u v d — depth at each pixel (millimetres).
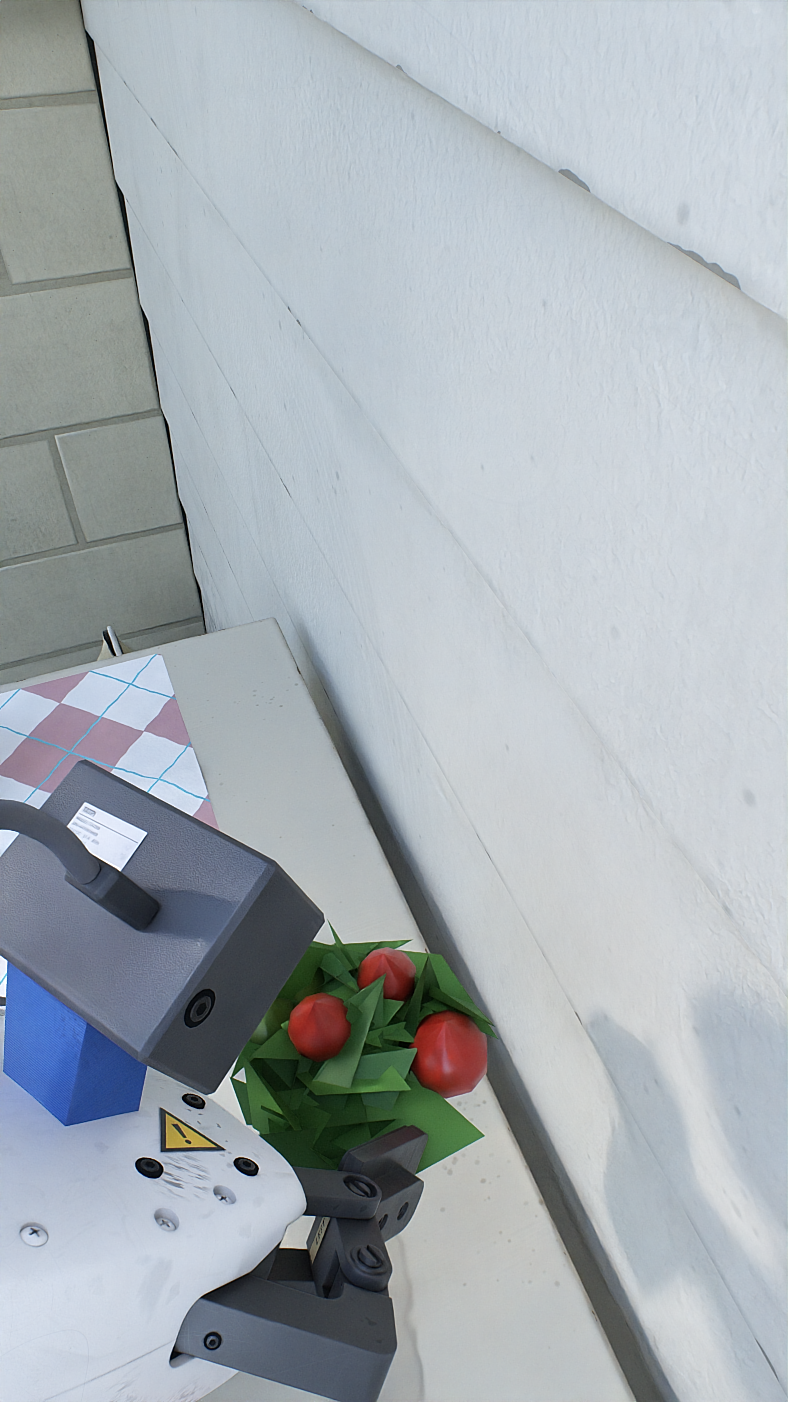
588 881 361
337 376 481
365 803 741
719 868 262
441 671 460
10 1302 154
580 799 351
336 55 383
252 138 524
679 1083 330
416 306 367
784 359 196
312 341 507
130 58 815
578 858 364
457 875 538
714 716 248
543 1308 424
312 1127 285
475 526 364
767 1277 305
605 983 368
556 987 437
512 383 309
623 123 215
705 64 188
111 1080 203
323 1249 233
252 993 200
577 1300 426
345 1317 201
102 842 208
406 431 408
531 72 244
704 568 237
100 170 1127
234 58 520
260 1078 296
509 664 382
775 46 171
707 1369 381
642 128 210
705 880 271
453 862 539
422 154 331
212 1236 189
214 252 717
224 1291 194
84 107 1078
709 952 292
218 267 716
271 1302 197
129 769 641
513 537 335
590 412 269
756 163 181
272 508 773
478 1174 463
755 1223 304
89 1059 195
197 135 647
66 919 200
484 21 260
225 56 536
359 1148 255
